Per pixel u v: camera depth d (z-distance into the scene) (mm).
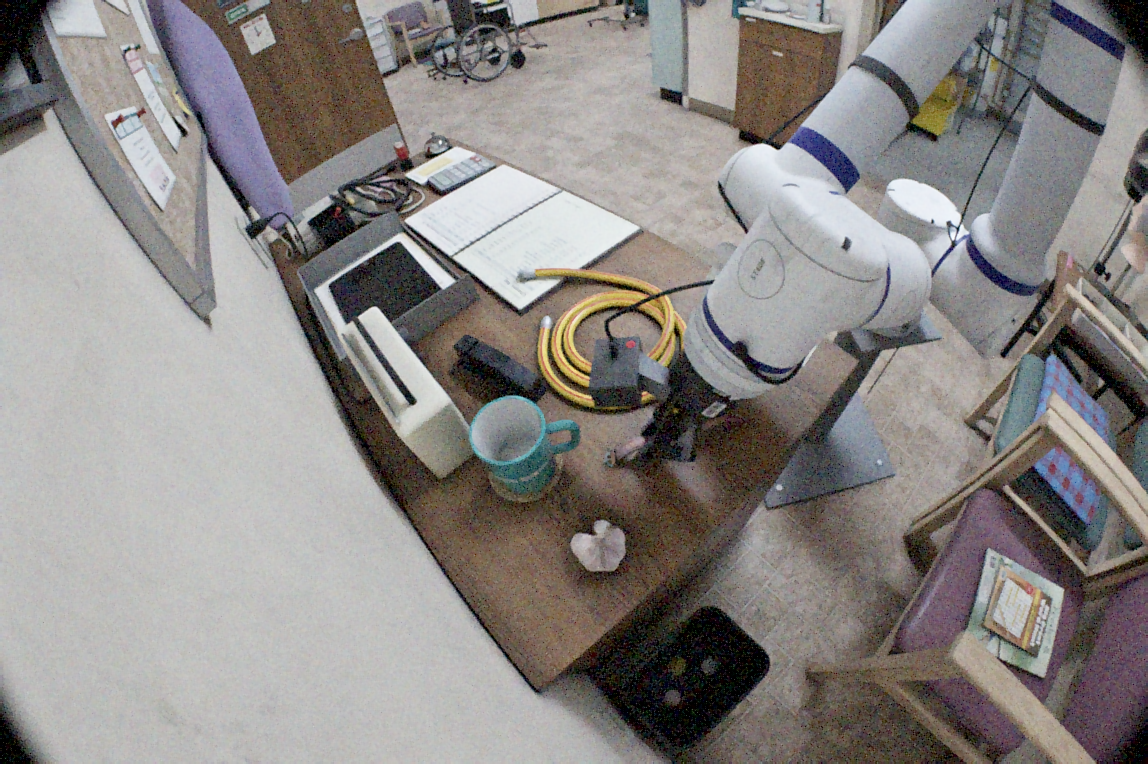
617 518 505
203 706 73
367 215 948
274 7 1550
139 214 186
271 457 254
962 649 396
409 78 4336
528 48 4350
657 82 2830
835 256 251
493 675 343
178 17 477
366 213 907
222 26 1411
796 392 567
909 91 311
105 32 171
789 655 976
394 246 842
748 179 423
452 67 4000
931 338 797
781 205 270
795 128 2032
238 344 324
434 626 317
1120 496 417
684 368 405
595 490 528
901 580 1021
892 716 814
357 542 303
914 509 1126
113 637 59
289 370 460
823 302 278
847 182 385
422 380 492
